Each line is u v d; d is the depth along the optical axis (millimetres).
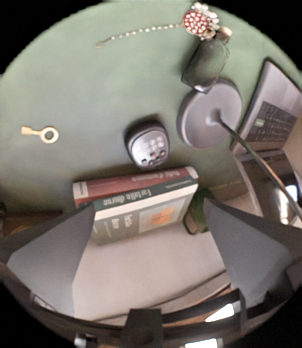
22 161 173
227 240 77
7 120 124
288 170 395
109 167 251
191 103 204
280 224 52
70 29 90
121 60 141
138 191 263
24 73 100
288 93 243
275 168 365
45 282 51
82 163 224
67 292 65
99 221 252
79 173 235
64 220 75
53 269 59
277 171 364
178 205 315
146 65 156
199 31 131
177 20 116
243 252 62
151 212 293
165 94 195
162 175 290
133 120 208
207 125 254
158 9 100
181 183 281
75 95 151
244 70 195
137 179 272
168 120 228
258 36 140
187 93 204
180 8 102
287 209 316
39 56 96
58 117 160
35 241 51
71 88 143
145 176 280
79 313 246
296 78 233
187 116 218
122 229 302
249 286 53
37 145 171
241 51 164
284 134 374
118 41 122
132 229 317
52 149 186
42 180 212
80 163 223
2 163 156
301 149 1024
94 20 92
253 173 320
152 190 266
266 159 365
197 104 213
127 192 260
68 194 256
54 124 164
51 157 193
